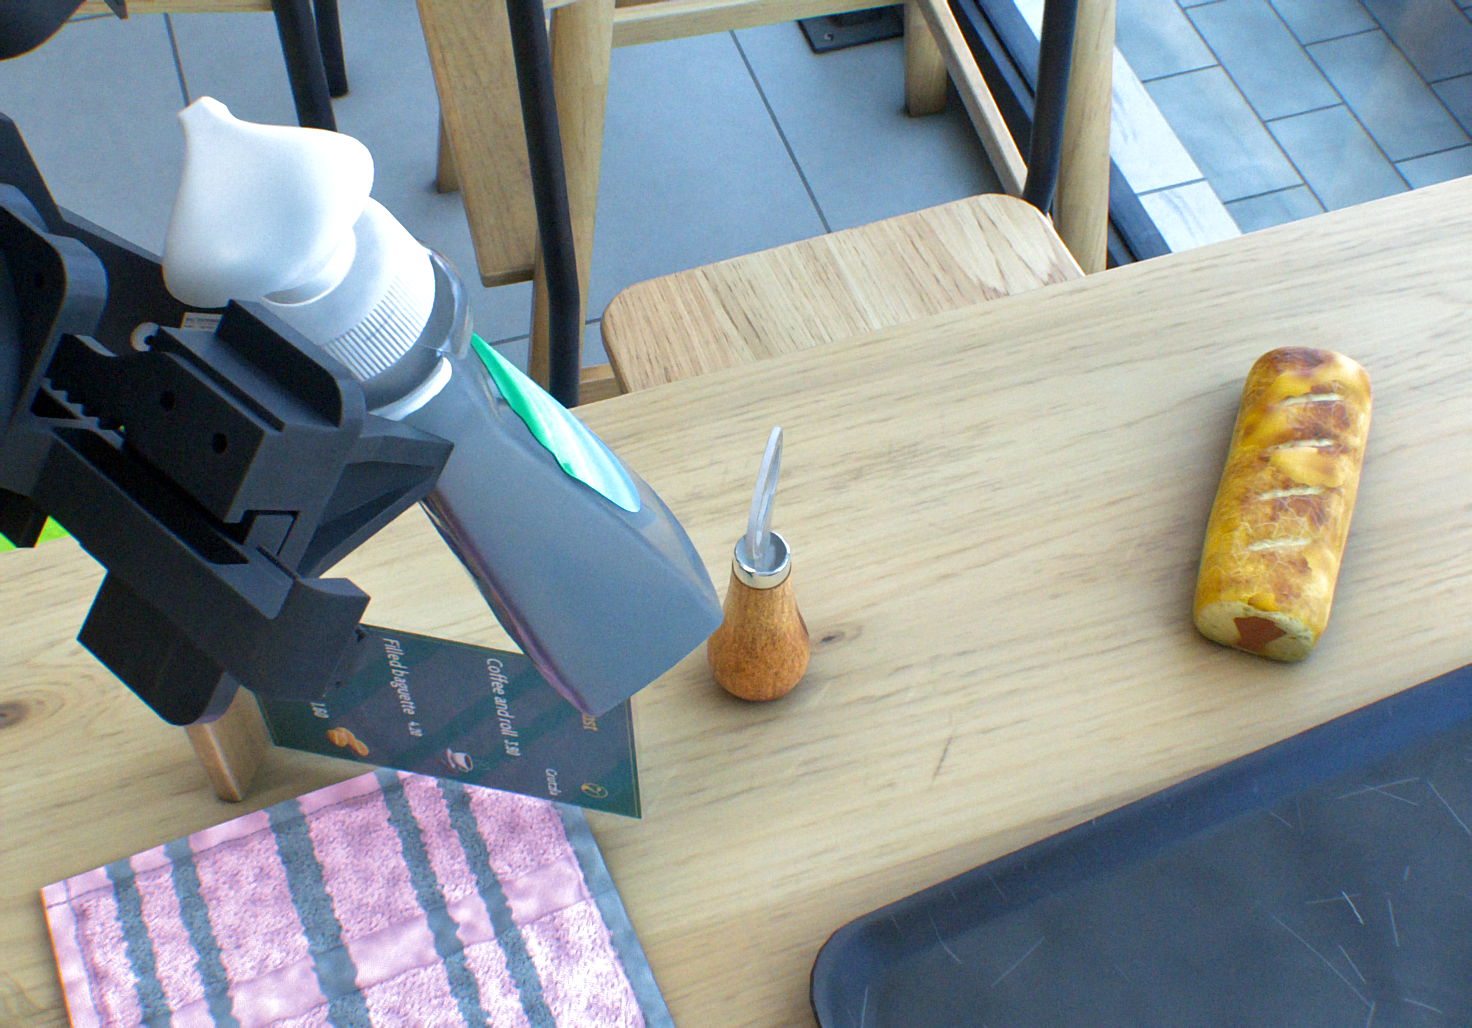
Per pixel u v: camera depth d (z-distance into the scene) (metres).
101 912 0.699
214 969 0.687
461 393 0.356
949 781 0.742
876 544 0.811
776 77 2.099
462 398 0.357
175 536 0.261
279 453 0.266
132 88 2.063
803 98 2.079
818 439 0.846
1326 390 0.819
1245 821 0.730
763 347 1.255
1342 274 0.913
